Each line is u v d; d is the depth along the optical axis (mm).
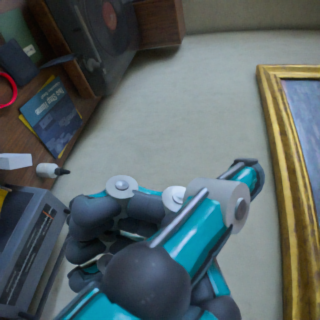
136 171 567
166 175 537
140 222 63
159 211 54
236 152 531
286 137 488
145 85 829
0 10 365
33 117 495
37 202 369
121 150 630
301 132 501
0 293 275
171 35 829
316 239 334
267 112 547
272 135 495
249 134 557
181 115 666
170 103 717
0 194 301
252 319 310
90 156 646
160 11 754
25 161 384
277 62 743
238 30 994
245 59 798
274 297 322
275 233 389
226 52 864
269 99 563
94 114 786
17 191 399
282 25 907
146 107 734
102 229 60
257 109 608
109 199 53
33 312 389
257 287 340
